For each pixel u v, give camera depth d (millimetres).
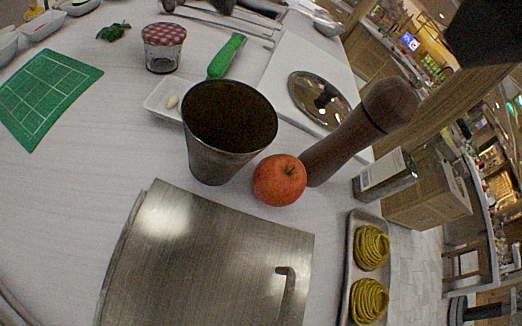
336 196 286
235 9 537
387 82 143
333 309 189
